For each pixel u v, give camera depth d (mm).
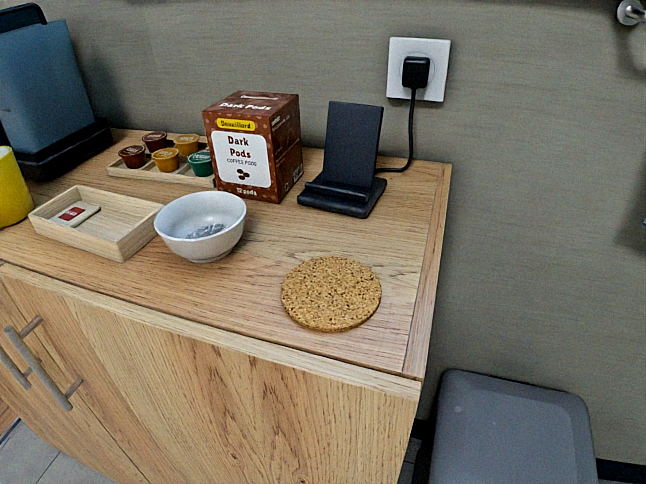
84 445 797
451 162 614
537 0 452
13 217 486
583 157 541
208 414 426
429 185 547
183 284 391
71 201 512
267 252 431
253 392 358
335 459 388
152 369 406
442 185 546
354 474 396
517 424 674
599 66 469
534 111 530
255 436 418
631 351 703
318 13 549
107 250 416
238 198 439
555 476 591
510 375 846
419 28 519
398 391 291
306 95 628
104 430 642
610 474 944
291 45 589
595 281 647
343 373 305
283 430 386
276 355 320
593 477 587
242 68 636
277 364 316
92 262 423
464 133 582
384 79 574
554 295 691
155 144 636
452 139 593
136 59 689
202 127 730
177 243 381
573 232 612
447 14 497
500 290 725
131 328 366
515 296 721
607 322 685
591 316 690
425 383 957
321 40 570
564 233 618
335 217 486
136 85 722
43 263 423
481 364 855
